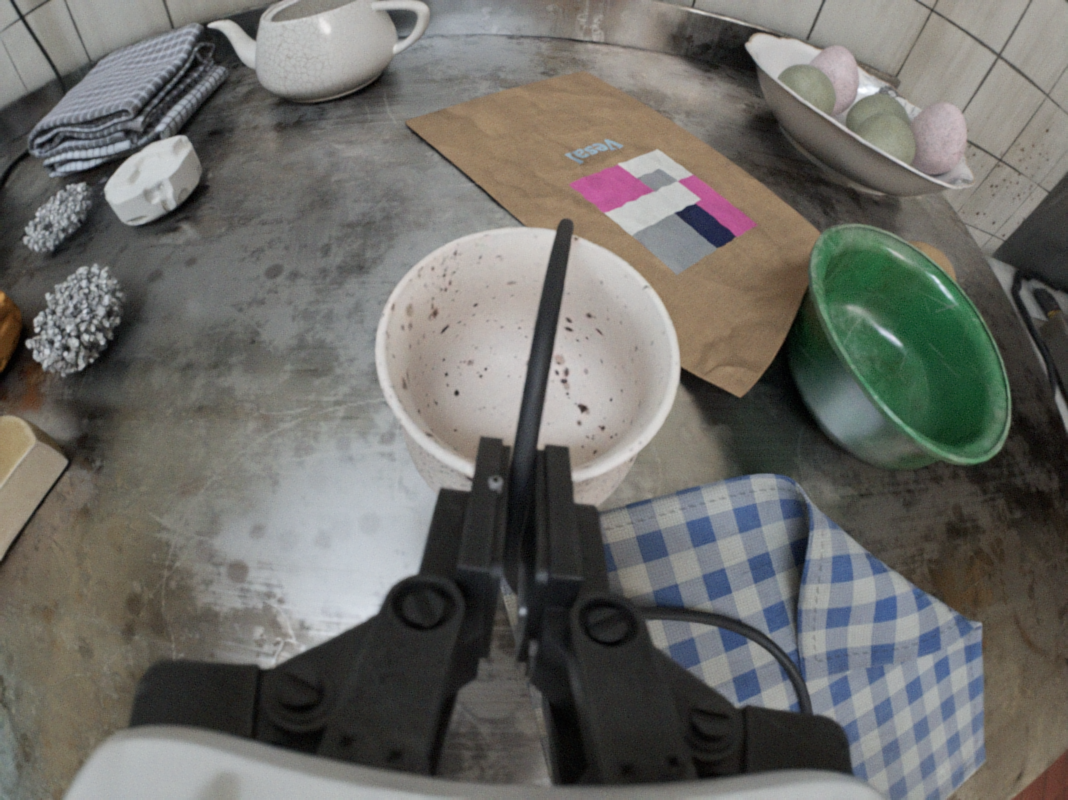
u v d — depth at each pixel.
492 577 0.070
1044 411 0.247
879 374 0.233
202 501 0.176
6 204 0.269
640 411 0.141
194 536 0.168
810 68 0.298
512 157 0.290
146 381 0.198
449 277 0.150
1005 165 0.460
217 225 0.250
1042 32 0.243
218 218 0.253
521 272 0.162
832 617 0.165
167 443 0.185
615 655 0.060
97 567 0.154
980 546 0.193
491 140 0.298
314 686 0.051
